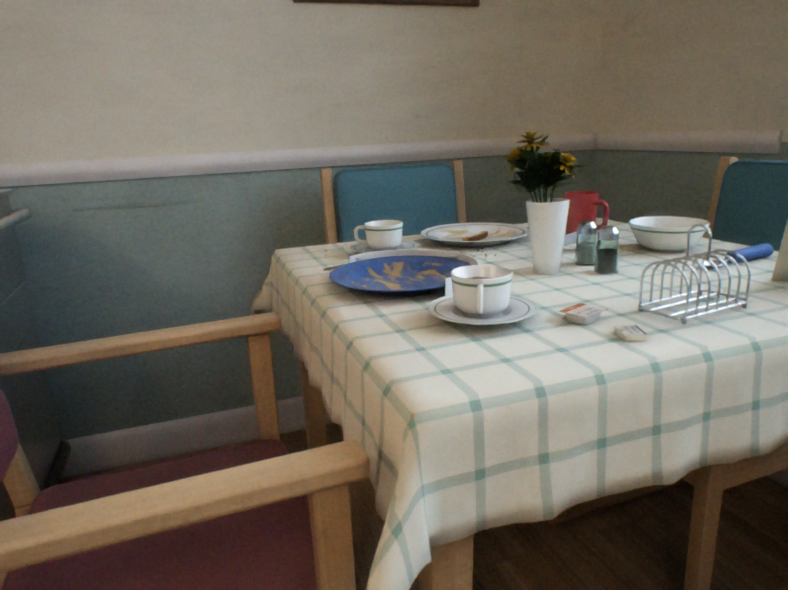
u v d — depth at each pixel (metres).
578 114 2.146
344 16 1.794
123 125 1.664
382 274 1.076
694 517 1.077
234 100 1.746
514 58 2.011
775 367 0.713
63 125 1.615
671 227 1.246
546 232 1.011
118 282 1.756
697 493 1.063
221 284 1.859
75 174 1.637
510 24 1.978
